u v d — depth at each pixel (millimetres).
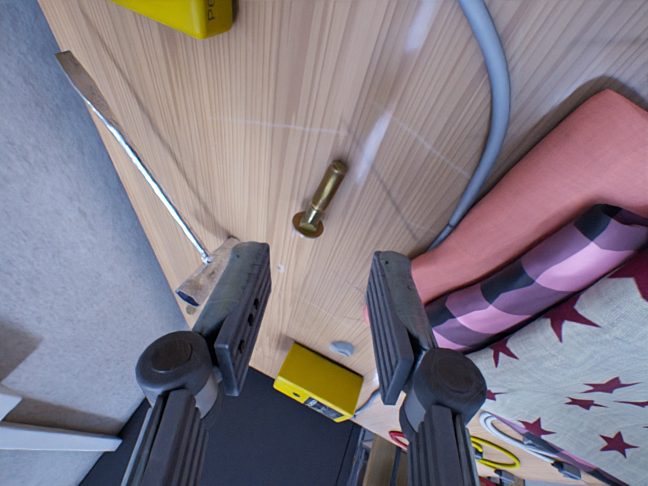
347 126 143
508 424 226
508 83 102
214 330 73
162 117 192
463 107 117
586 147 95
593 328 110
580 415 187
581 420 188
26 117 207
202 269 235
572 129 98
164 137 205
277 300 324
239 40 135
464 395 60
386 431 542
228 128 175
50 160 234
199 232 285
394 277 91
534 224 115
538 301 124
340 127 145
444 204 152
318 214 176
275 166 182
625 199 98
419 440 62
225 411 624
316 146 159
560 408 190
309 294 283
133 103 194
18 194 224
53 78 211
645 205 99
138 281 412
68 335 335
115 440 530
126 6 118
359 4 107
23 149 214
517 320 142
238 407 633
